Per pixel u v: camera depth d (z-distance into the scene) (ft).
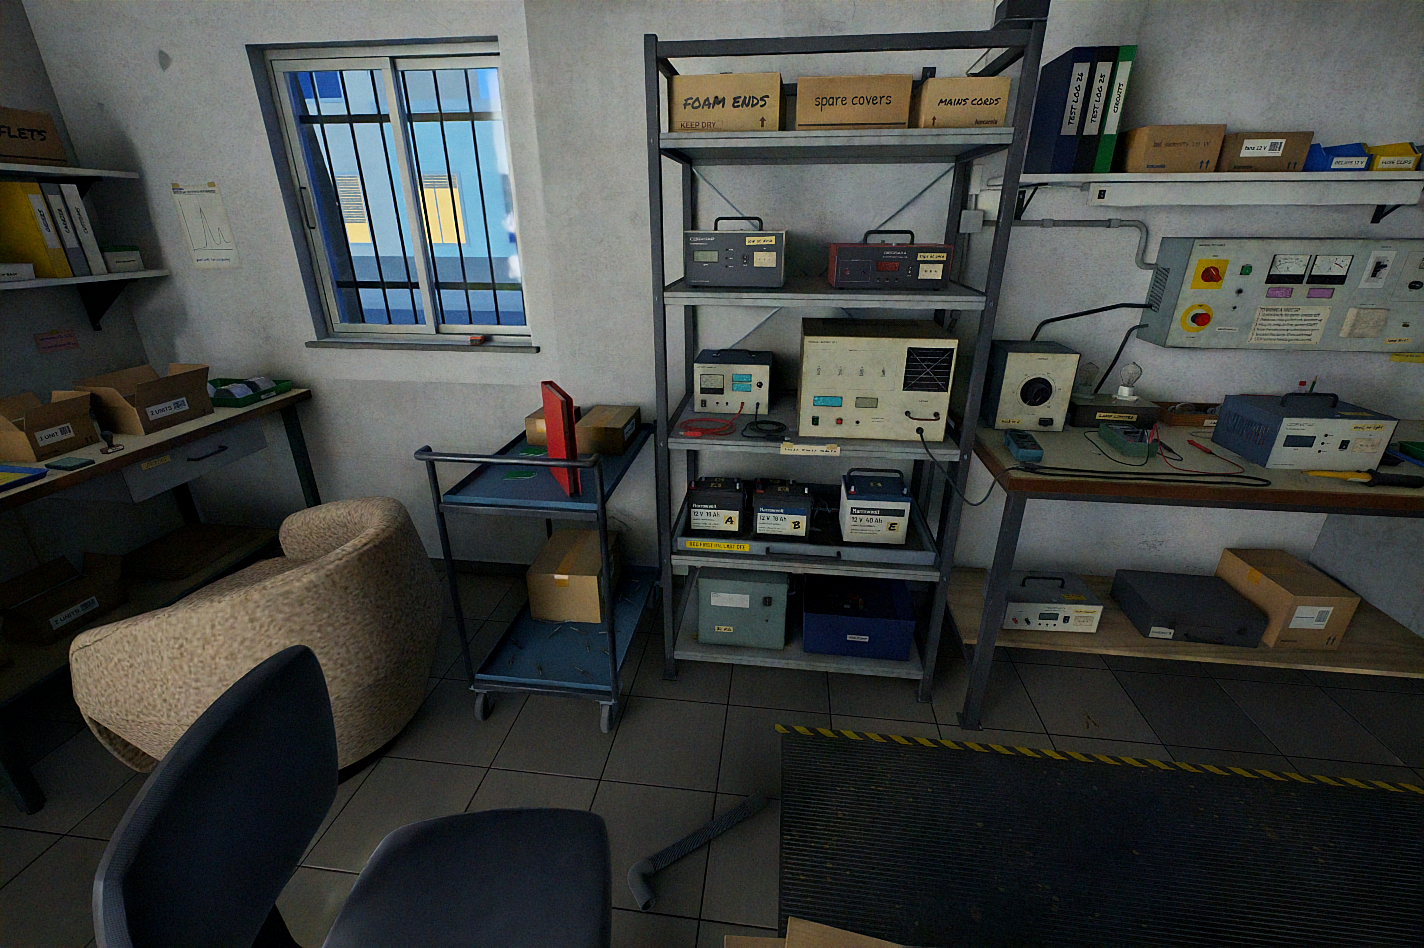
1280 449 5.219
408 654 5.437
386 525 5.396
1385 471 5.290
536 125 6.674
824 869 4.939
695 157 6.401
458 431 8.216
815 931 3.080
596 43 6.310
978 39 4.428
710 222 6.828
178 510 8.901
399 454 8.465
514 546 8.809
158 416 6.478
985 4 5.794
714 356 6.681
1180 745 6.126
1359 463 5.204
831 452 5.738
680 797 5.572
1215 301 6.000
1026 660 7.302
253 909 2.728
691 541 6.340
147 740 4.944
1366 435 5.112
